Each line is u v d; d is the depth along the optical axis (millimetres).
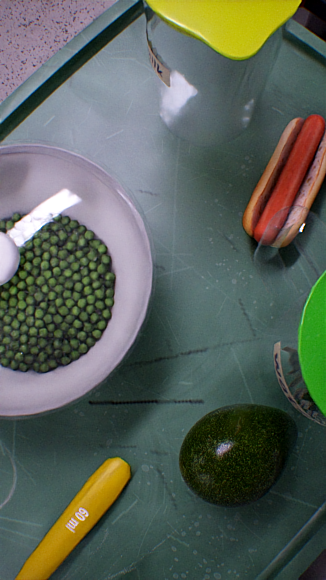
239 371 417
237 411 339
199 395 414
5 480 402
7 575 386
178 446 406
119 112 464
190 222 442
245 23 287
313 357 248
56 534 376
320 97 464
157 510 396
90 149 457
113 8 471
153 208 445
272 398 412
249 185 448
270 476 318
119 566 387
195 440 326
